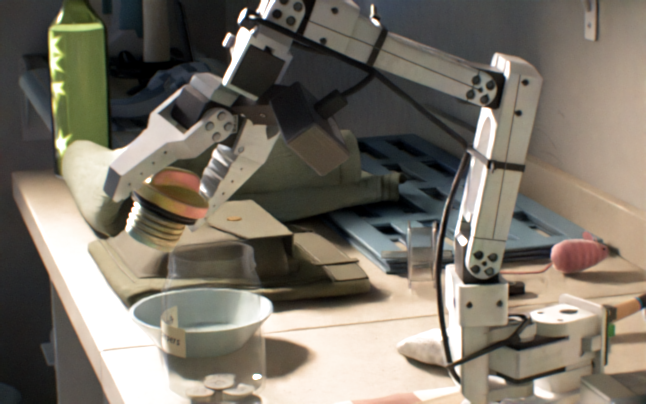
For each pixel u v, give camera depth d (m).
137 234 1.043
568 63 1.725
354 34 1.032
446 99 2.092
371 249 1.591
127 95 2.653
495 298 1.081
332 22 1.025
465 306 1.080
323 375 1.283
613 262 1.583
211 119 1.024
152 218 1.039
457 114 2.058
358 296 1.487
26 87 2.858
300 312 1.443
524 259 1.592
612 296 1.479
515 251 1.592
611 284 1.511
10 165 3.215
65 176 1.837
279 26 1.011
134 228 1.043
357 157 1.744
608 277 1.534
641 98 1.569
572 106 1.724
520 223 1.678
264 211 1.582
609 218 1.619
